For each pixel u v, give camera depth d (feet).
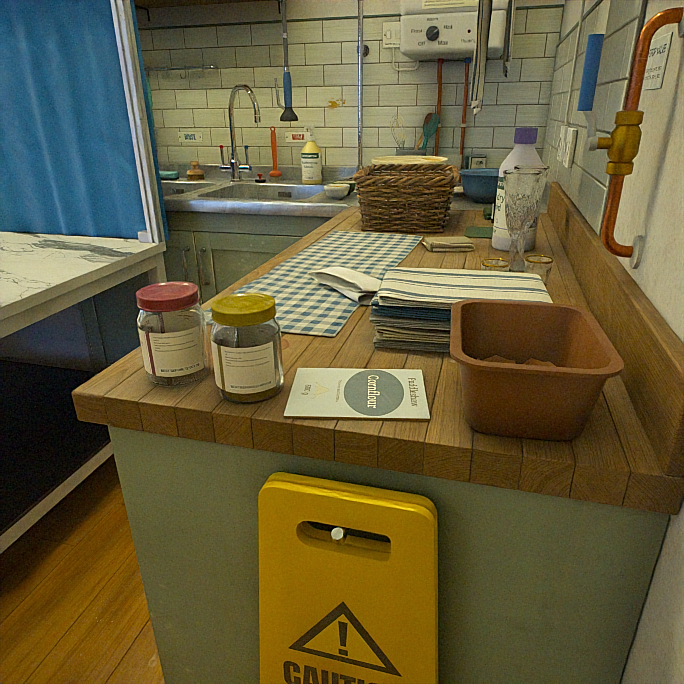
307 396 1.900
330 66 7.084
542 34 6.329
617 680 1.882
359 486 1.759
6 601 4.628
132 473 2.122
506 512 1.727
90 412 1.994
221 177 8.078
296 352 2.276
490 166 7.047
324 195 6.388
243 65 7.370
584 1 4.207
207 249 6.458
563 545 1.719
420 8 5.794
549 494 1.613
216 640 2.411
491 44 5.758
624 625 1.780
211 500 2.064
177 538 2.205
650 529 1.614
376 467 1.745
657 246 1.970
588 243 2.921
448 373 2.081
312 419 1.783
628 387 1.907
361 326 2.539
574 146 4.016
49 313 4.609
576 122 4.109
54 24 5.492
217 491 2.036
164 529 2.205
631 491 1.538
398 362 2.176
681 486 1.492
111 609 4.542
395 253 3.773
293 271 3.375
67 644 4.248
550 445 1.632
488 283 2.423
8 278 4.801
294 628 2.000
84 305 7.301
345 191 6.002
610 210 2.161
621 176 2.103
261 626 2.046
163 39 7.518
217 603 2.304
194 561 2.235
